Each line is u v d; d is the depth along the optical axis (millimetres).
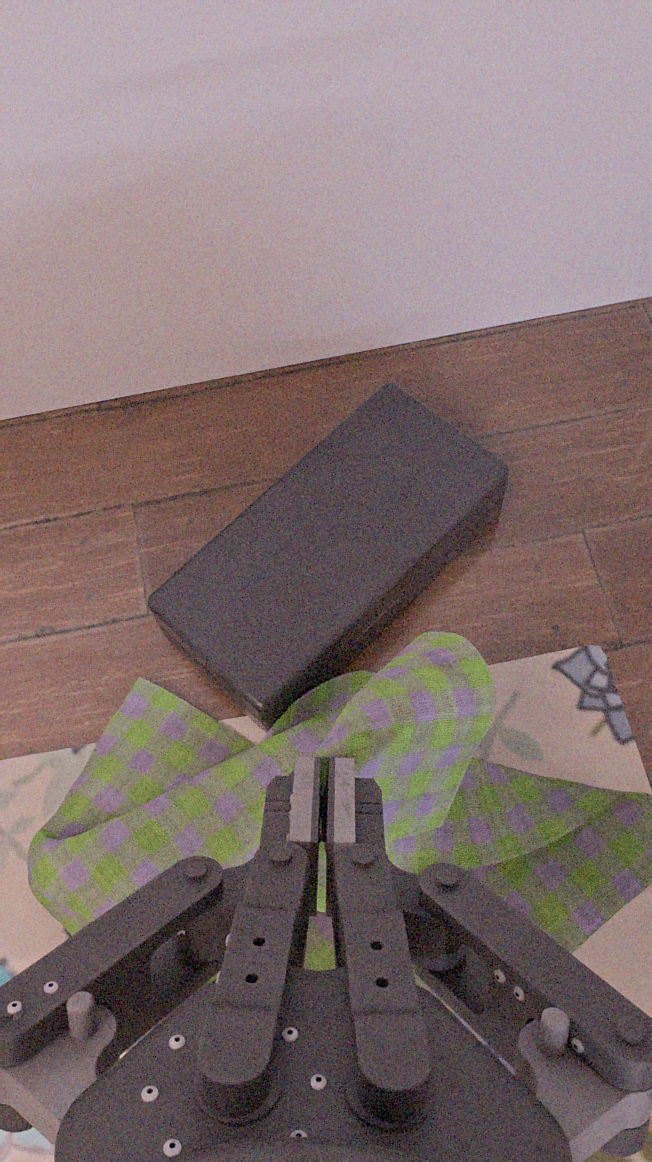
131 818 357
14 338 421
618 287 466
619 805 372
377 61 332
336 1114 158
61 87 319
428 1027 174
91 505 447
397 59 333
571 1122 164
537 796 360
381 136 360
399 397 419
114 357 444
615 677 398
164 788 379
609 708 392
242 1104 156
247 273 411
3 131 329
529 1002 184
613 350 466
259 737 396
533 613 412
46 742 401
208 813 360
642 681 397
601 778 381
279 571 387
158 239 385
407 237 410
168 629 389
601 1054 171
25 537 442
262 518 398
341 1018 176
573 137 378
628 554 421
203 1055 159
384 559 385
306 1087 163
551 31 334
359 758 268
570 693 396
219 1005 169
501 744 389
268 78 330
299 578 385
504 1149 153
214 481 449
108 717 404
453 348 472
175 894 204
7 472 458
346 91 340
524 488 437
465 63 339
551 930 357
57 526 444
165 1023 176
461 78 344
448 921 200
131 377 459
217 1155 126
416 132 362
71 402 467
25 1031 172
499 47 336
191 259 398
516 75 347
